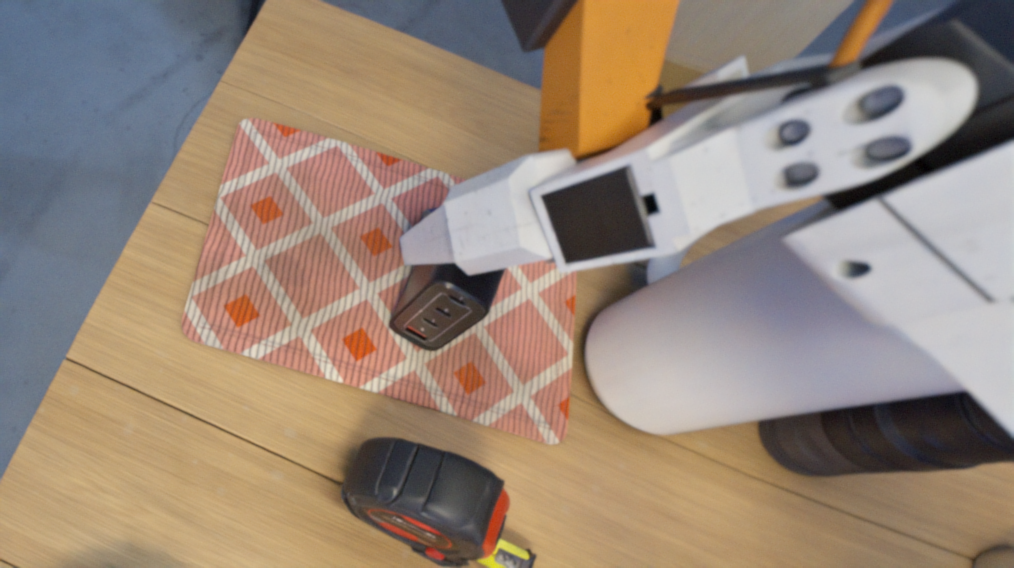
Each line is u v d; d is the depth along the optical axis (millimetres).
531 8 154
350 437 276
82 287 1137
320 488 270
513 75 1317
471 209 186
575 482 273
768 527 270
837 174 108
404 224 304
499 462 275
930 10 1381
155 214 303
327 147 315
